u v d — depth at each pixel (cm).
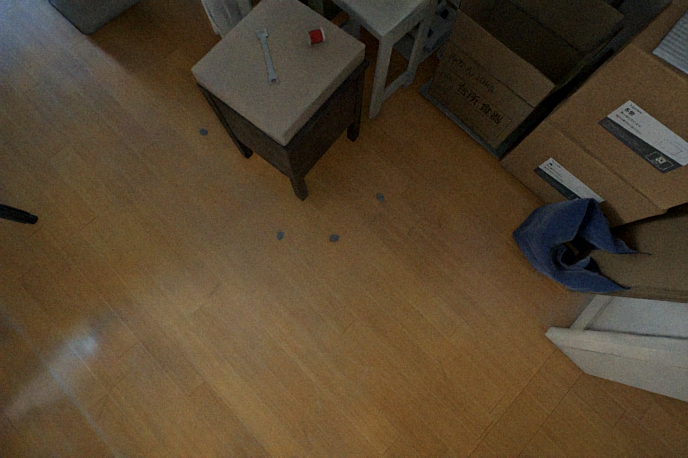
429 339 101.6
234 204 110.1
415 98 119.8
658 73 64.4
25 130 114.9
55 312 101.7
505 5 99.8
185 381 97.9
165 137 115.1
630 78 68.1
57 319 101.3
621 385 99.4
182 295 103.4
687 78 62.5
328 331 101.7
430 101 119.7
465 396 98.1
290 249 107.1
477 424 96.5
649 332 78.5
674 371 67.2
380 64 90.8
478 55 90.4
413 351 100.7
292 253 106.8
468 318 103.1
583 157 87.9
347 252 107.1
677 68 63.0
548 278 106.2
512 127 100.6
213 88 73.1
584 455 95.2
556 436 96.1
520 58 80.0
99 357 99.1
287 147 74.3
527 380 99.3
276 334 101.3
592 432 96.5
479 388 98.6
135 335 100.6
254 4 127.9
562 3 89.5
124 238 107.1
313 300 103.7
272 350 100.2
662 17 65.5
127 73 120.4
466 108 109.4
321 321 102.3
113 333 100.6
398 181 112.7
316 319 102.4
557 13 91.7
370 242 107.9
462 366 100.0
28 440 94.2
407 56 123.0
